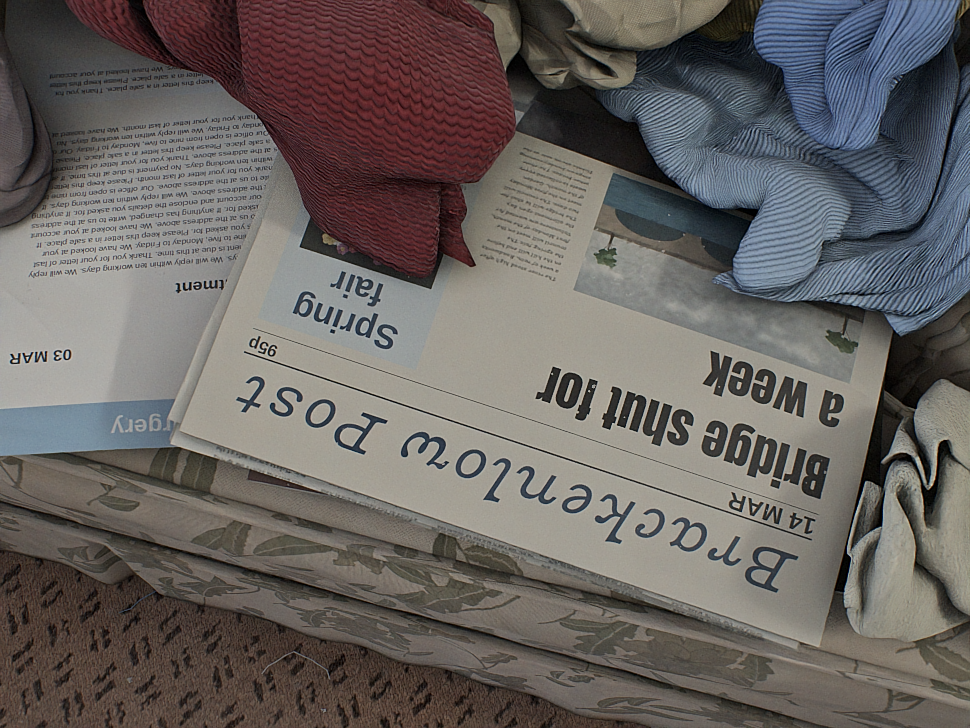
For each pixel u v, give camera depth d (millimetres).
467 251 512
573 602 535
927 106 557
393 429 507
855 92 533
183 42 500
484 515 498
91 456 556
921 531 474
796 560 490
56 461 554
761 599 486
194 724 951
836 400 513
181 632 981
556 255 523
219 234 568
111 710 954
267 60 485
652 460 501
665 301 521
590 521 496
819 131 530
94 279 558
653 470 500
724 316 521
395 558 545
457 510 499
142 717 952
